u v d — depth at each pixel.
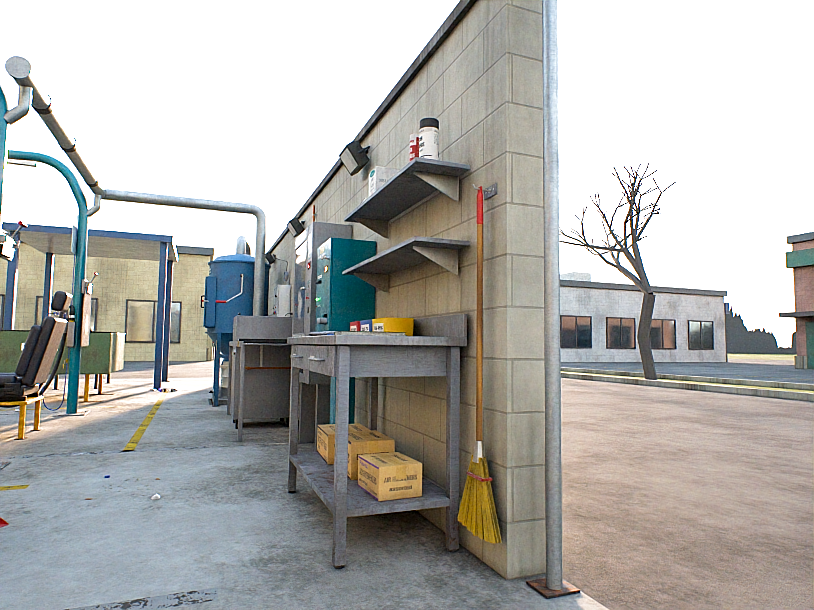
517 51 2.132
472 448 2.241
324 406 4.038
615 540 2.379
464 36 2.466
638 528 2.542
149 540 2.307
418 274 2.872
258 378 5.411
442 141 2.649
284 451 4.253
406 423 2.949
